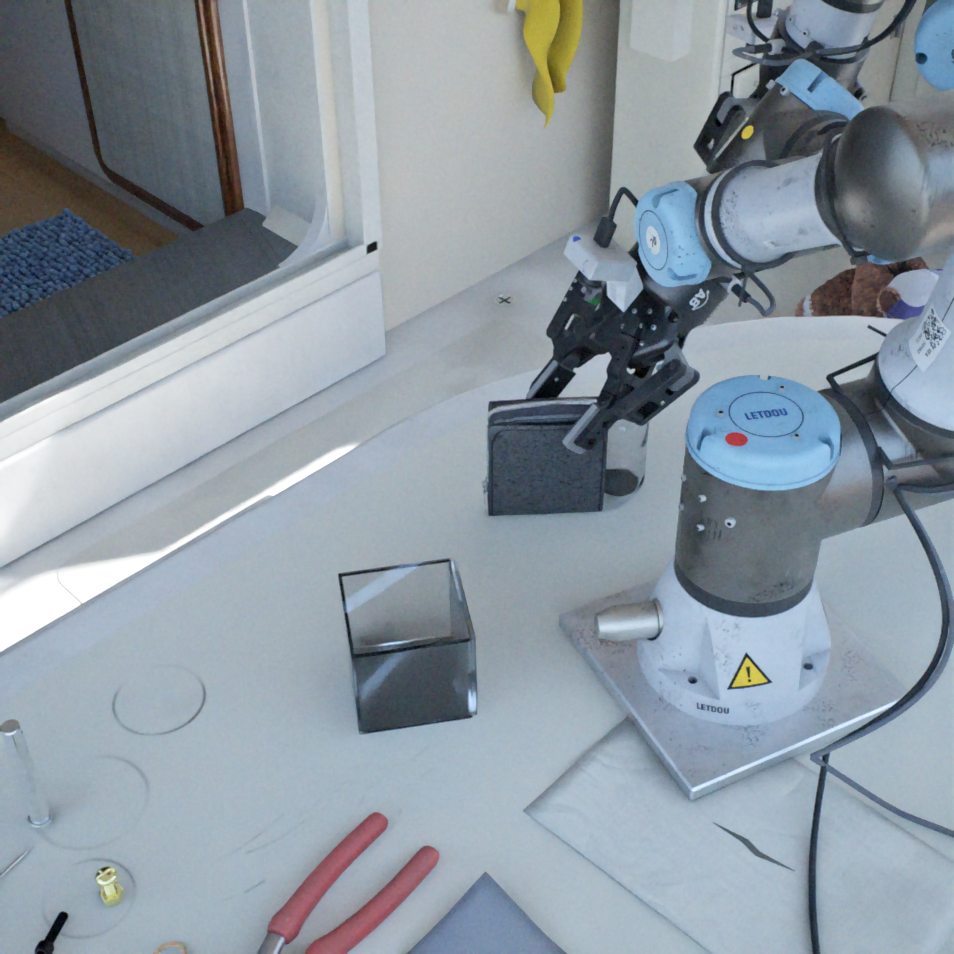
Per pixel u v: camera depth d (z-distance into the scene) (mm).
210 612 1037
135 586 1060
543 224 2766
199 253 2390
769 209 790
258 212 2491
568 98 2643
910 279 2197
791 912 839
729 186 839
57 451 2093
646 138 2592
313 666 995
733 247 843
